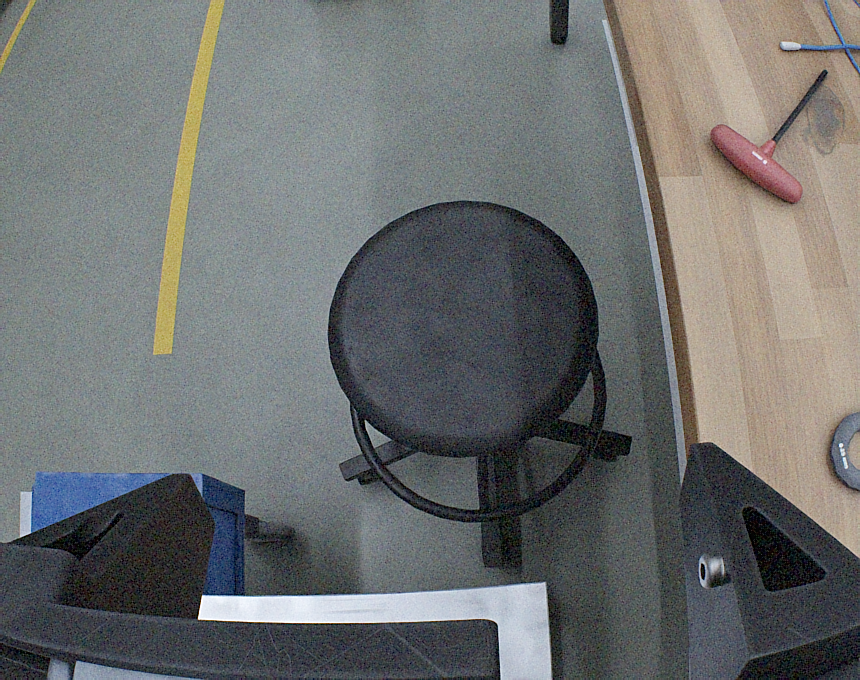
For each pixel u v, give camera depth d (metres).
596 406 1.210
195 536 0.131
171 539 0.120
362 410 0.895
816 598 0.094
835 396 0.540
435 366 0.892
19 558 0.086
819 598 0.094
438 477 1.463
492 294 0.915
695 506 0.123
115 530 0.108
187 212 1.747
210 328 1.633
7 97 2.036
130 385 1.613
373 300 0.929
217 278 1.674
